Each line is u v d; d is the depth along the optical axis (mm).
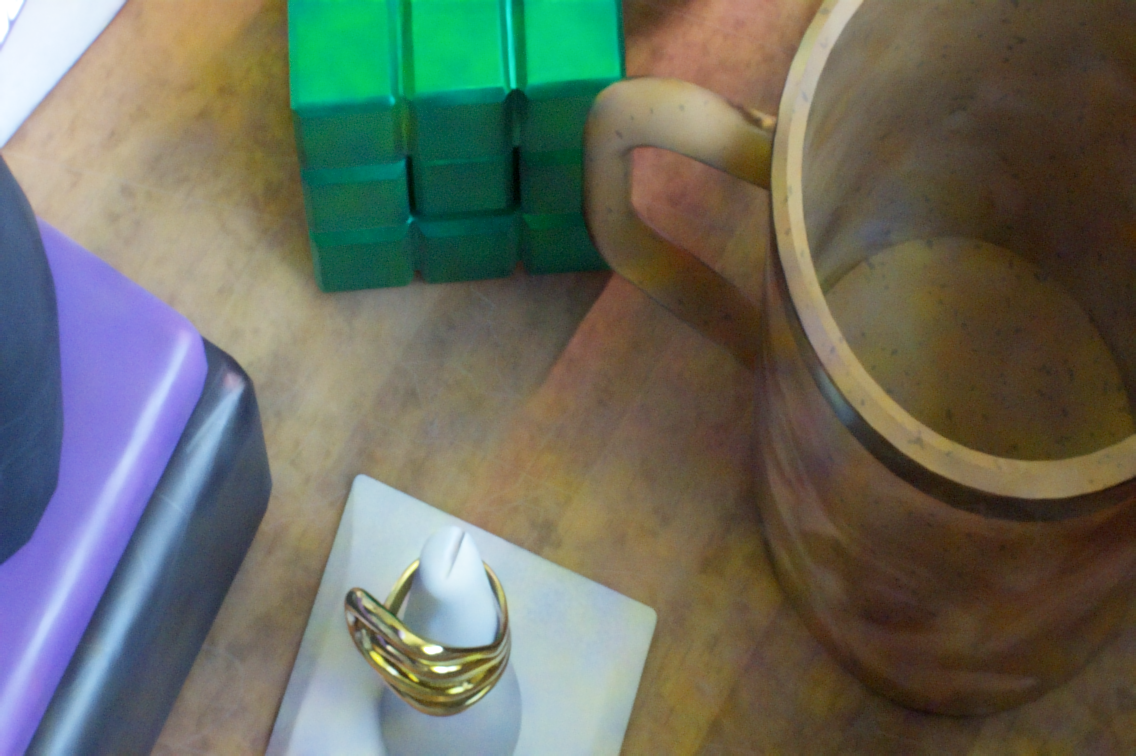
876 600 519
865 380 471
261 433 541
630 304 581
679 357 577
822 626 547
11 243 450
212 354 530
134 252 584
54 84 595
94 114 593
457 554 489
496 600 517
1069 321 572
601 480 569
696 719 555
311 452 571
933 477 468
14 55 590
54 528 500
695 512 567
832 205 544
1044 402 567
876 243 573
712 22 600
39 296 467
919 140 547
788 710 555
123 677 515
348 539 561
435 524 564
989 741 554
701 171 590
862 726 554
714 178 589
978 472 465
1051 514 470
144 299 514
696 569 564
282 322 580
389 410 574
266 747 553
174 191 588
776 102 594
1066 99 531
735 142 496
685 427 573
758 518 561
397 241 565
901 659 534
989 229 573
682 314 546
